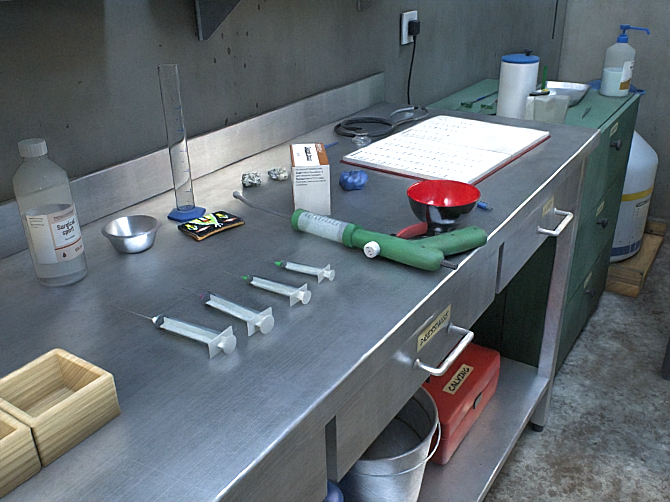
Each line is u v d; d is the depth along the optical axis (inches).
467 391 60.82
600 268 90.49
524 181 47.46
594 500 65.14
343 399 27.34
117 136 43.20
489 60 95.93
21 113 37.24
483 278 42.12
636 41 118.14
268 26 53.28
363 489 48.51
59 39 38.15
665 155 122.73
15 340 29.99
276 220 41.96
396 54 72.19
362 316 31.21
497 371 66.52
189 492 21.54
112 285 34.56
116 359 28.46
